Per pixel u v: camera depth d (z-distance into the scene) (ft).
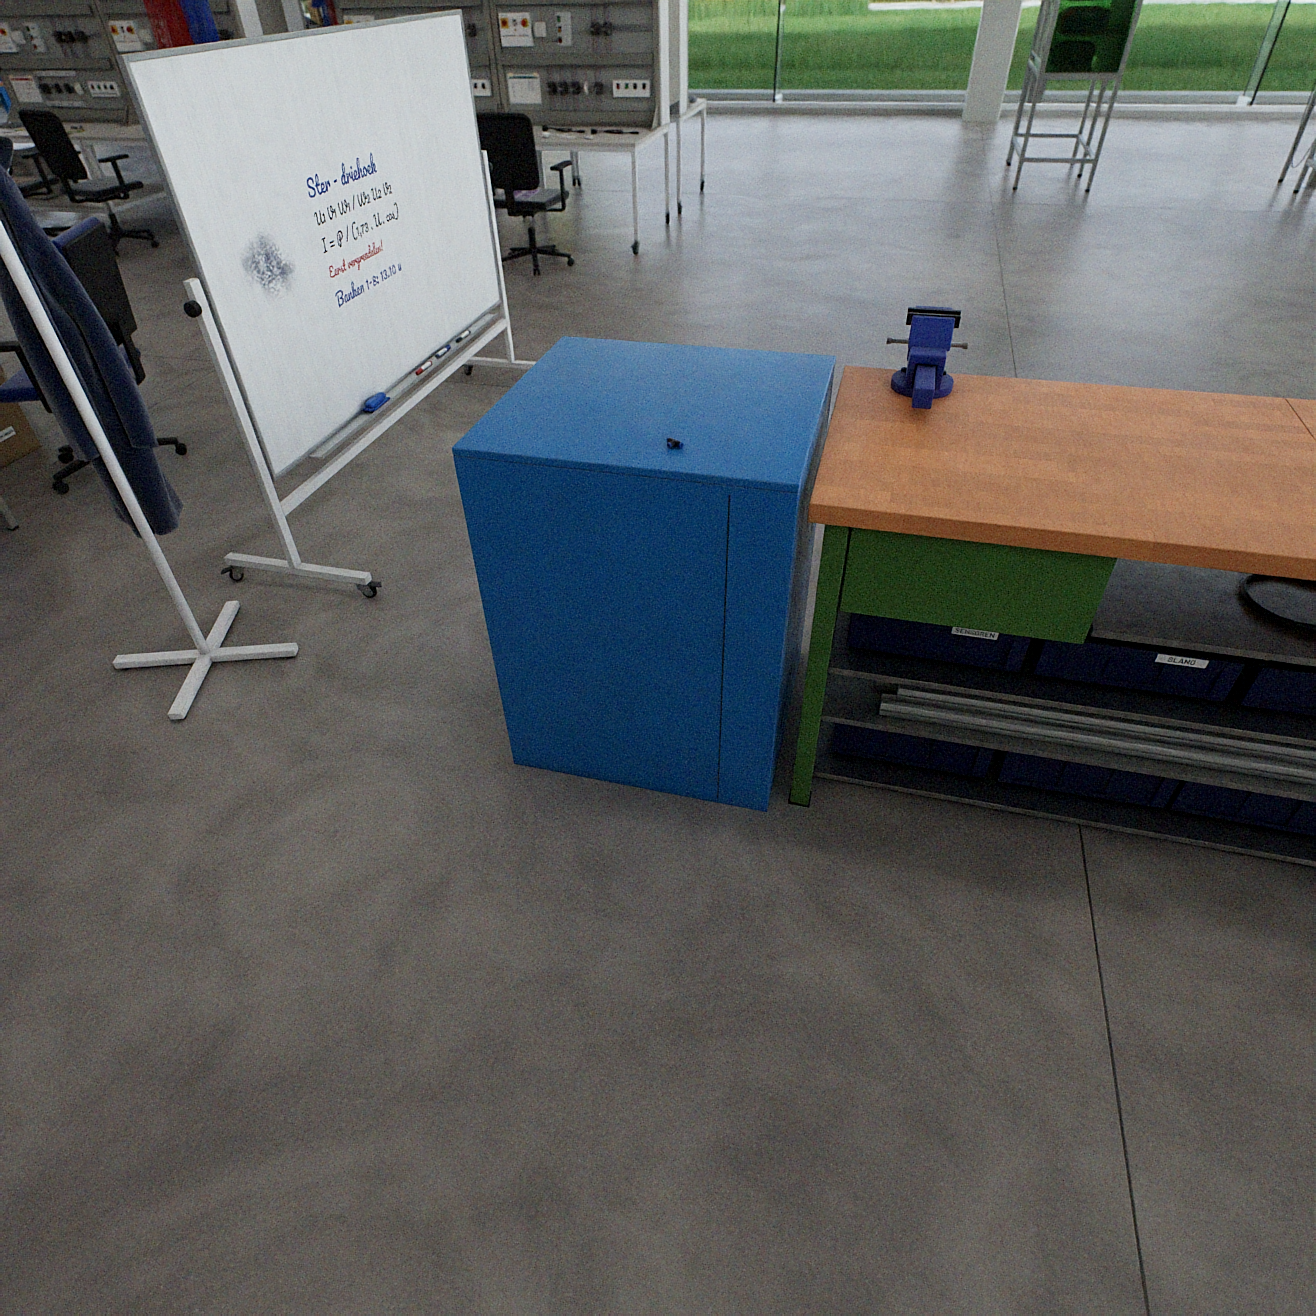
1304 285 18.193
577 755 7.662
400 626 9.696
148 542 8.219
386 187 10.659
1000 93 34.913
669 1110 5.572
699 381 6.635
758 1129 5.468
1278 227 21.810
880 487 5.597
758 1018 6.036
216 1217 5.162
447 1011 6.135
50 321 6.962
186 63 7.532
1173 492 5.450
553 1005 6.150
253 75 8.295
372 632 9.623
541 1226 5.082
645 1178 5.267
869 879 6.910
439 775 7.911
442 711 8.583
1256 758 6.225
